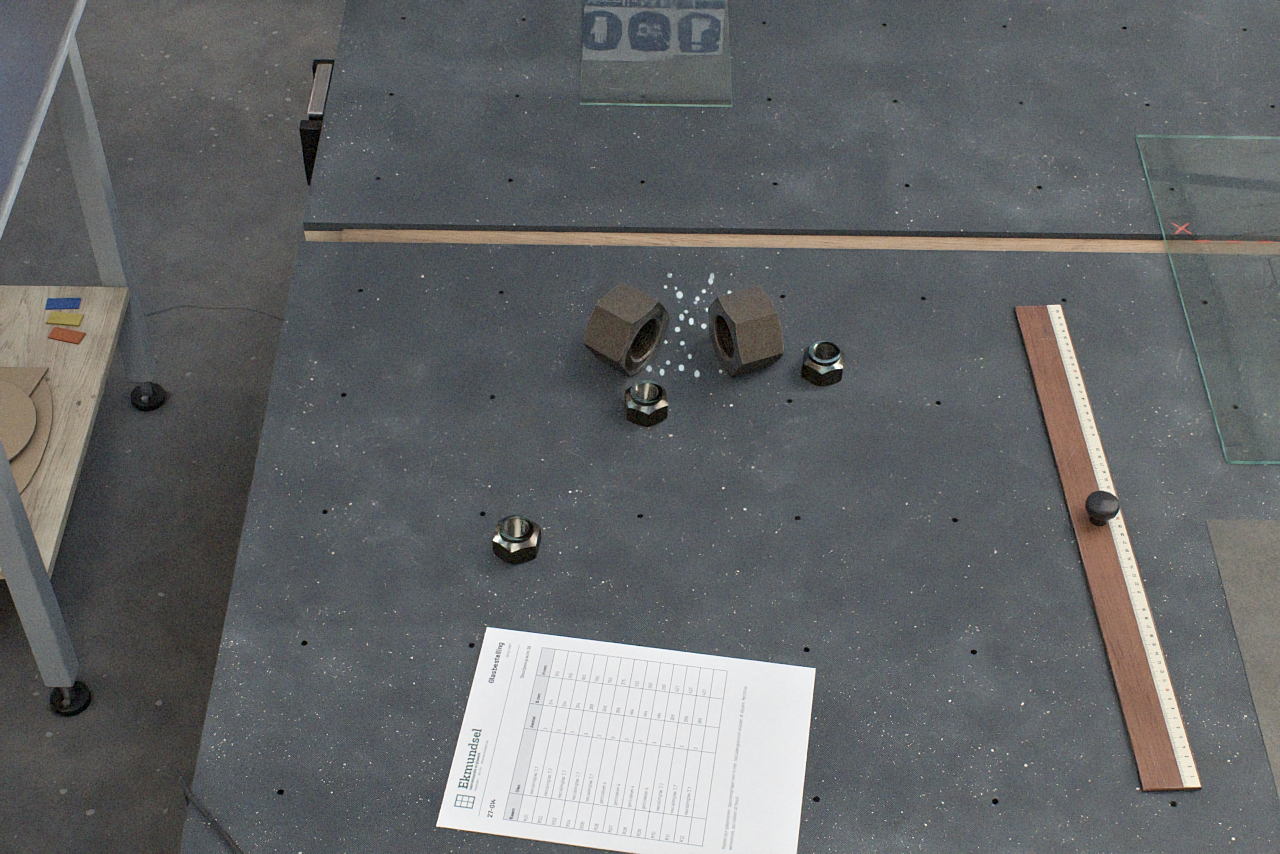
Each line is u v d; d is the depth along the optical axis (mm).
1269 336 1976
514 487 1821
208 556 2853
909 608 1725
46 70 2355
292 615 1712
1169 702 1649
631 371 1915
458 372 1928
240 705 1644
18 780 2579
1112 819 1575
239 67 3700
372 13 2361
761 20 2359
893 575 1751
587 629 1705
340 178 2138
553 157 2168
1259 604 1731
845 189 2134
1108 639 1695
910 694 1659
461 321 1979
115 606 2786
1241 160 2171
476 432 1870
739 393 1911
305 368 1929
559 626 1706
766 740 1623
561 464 1842
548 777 1596
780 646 1694
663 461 1846
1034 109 2240
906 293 2017
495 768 1601
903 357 1949
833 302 2005
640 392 1885
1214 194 2128
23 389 2705
